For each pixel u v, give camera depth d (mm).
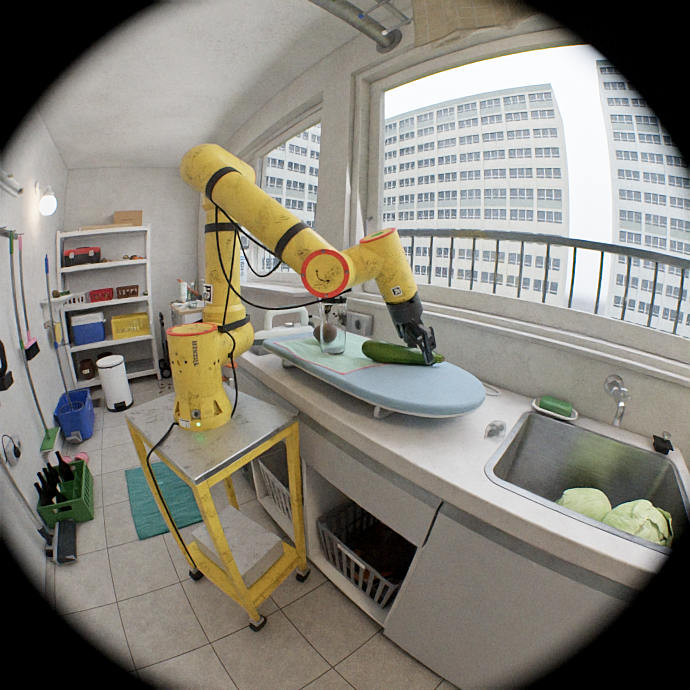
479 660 330
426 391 529
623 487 382
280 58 965
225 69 993
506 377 711
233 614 670
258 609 711
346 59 882
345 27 739
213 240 598
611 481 408
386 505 507
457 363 830
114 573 670
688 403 311
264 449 569
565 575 233
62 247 1825
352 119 976
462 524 376
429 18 344
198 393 546
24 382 927
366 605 703
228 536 748
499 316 772
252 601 599
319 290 452
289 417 645
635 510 235
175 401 559
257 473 1173
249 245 1981
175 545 917
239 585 526
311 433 671
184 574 788
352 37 809
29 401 951
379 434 514
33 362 1095
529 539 276
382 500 514
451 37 361
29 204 940
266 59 961
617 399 374
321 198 1181
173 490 1242
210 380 561
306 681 456
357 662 531
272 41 818
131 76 809
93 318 2052
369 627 668
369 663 526
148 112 1235
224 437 541
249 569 640
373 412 596
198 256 2904
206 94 1210
